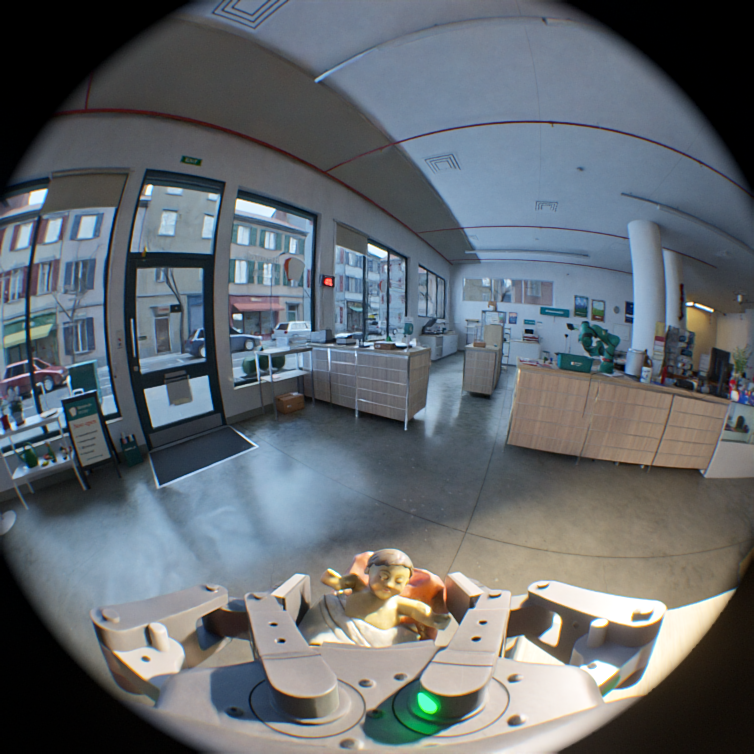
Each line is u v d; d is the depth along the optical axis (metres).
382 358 2.831
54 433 0.739
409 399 2.787
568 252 5.681
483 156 2.481
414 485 1.796
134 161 0.859
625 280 5.654
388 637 0.058
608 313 6.476
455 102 1.448
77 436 0.884
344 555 1.117
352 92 1.394
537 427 1.980
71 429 0.833
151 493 1.226
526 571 0.860
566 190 2.626
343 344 3.245
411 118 1.871
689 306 4.421
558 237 4.834
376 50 0.745
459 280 9.914
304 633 0.059
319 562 1.049
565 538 0.996
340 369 3.233
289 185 2.803
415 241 6.702
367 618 0.067
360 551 1.153
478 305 9.694
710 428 0.662
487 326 4.386
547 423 1.916
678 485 0.839
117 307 1.347
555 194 2.907
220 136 1.584
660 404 1.155
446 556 1.089
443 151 2.554
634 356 1.490
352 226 4.227
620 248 3.840
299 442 2.457
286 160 2.585
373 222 4.779
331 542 1.209
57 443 0.733
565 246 5.288
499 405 3.601
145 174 1.071
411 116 1.830
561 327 7.842
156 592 0.501
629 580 0.449
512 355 6.995
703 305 3.364
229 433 2.496
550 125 1.301
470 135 2.044
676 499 0.725
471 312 9.935
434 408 3.539
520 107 1.211
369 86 1.302
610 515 1.012
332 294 4.083
